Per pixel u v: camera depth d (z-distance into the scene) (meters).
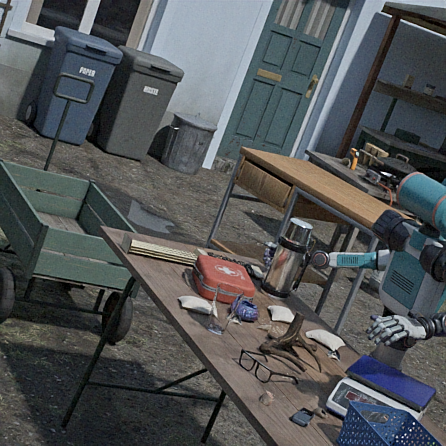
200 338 3.090
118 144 8.712
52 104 8.349
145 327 5.193
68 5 8.782
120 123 8.633
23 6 8.447
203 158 9.191
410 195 3.318
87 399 4.193
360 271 4.611
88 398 4.205
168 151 9.075
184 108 9.367
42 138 8.413
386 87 9.889
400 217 3.493
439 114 10.524
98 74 8.372
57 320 4.871
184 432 4.222
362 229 4.630
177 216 7.557
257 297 3.689
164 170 8.914
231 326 3.292
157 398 4.441
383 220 3.519
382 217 3.528
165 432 4.160
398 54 10.062
